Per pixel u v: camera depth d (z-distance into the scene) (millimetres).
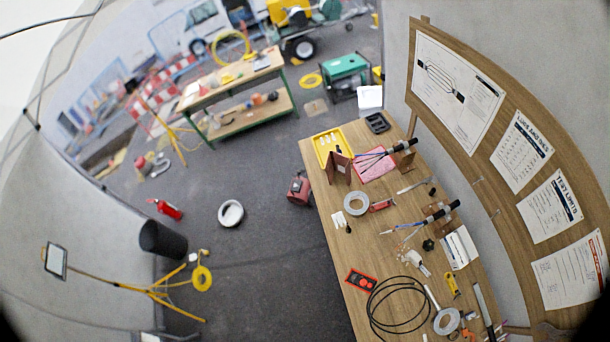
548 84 195
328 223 891
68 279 545
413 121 921
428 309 478
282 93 2899
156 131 3925
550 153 189
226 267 1634
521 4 188
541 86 222
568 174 128
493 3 279
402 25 792
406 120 1137
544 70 197
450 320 396
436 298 495
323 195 998
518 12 211
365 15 4970
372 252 737
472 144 511
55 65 585
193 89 2440
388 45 1012
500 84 326
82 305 522
